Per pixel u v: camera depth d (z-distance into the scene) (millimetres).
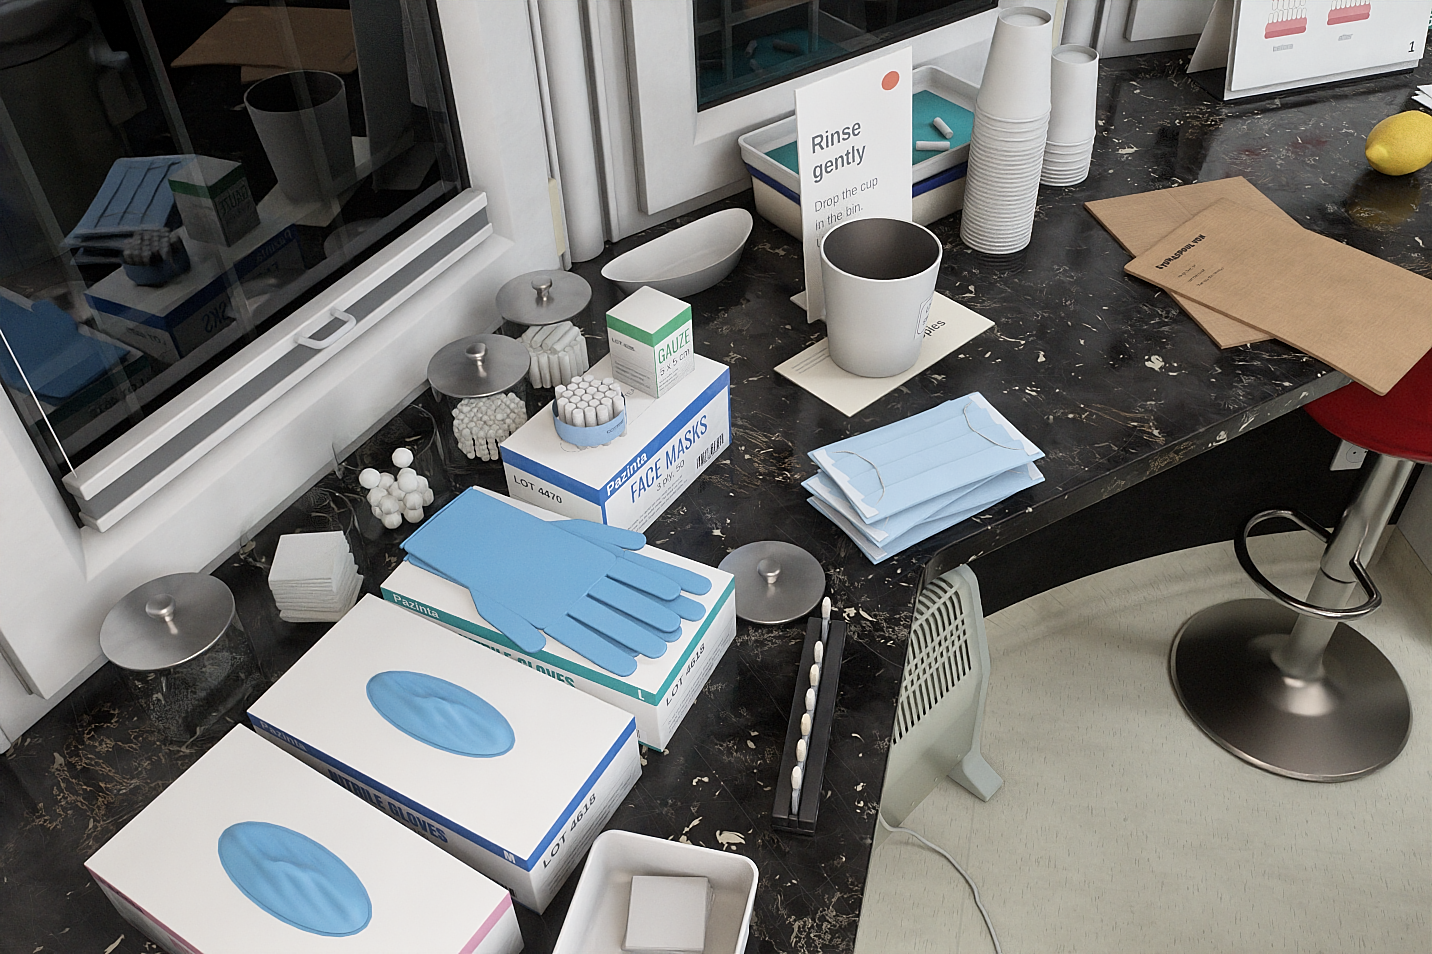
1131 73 1717
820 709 902
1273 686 2128
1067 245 1393
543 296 1166
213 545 1006
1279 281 1315
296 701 853
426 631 898
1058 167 1476
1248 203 1444
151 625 871
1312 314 1269
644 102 1313
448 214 1146
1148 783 2046
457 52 1101
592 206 1355
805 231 1223
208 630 869
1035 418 1169
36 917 813
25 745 916
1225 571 2376
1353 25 1630
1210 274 1328
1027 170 1316
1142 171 1513
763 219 1449
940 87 1528
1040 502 1085
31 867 841
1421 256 1360
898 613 993
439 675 867
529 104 1190
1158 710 2155
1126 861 1942
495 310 1248
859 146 1217
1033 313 1296
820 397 1197
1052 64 1418
